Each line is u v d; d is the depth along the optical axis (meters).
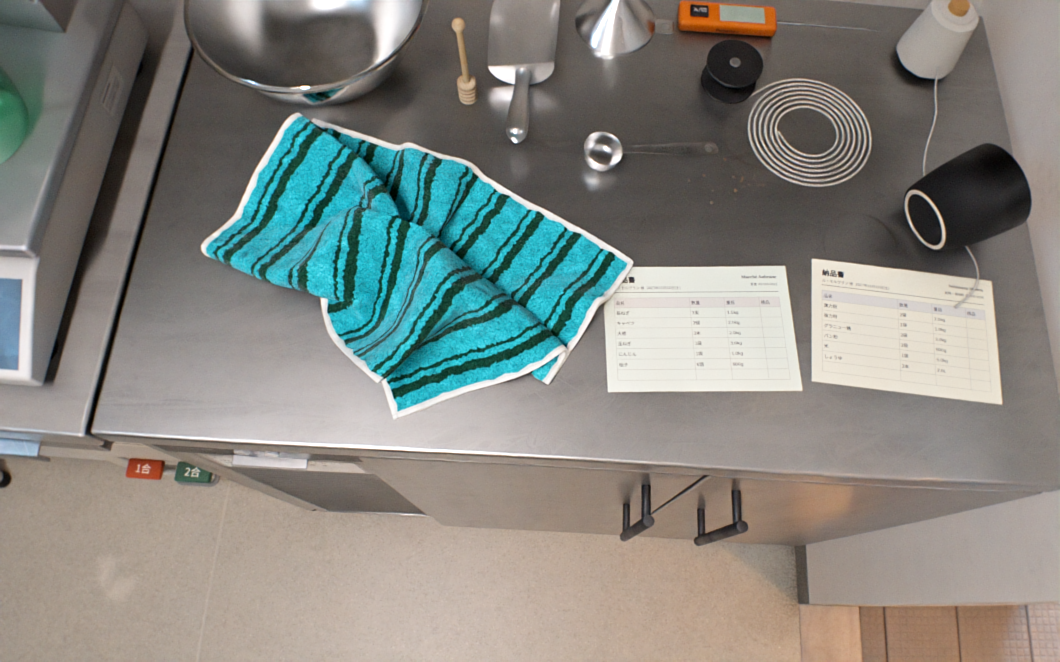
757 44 0.830
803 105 0.803
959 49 0.776
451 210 0.720
